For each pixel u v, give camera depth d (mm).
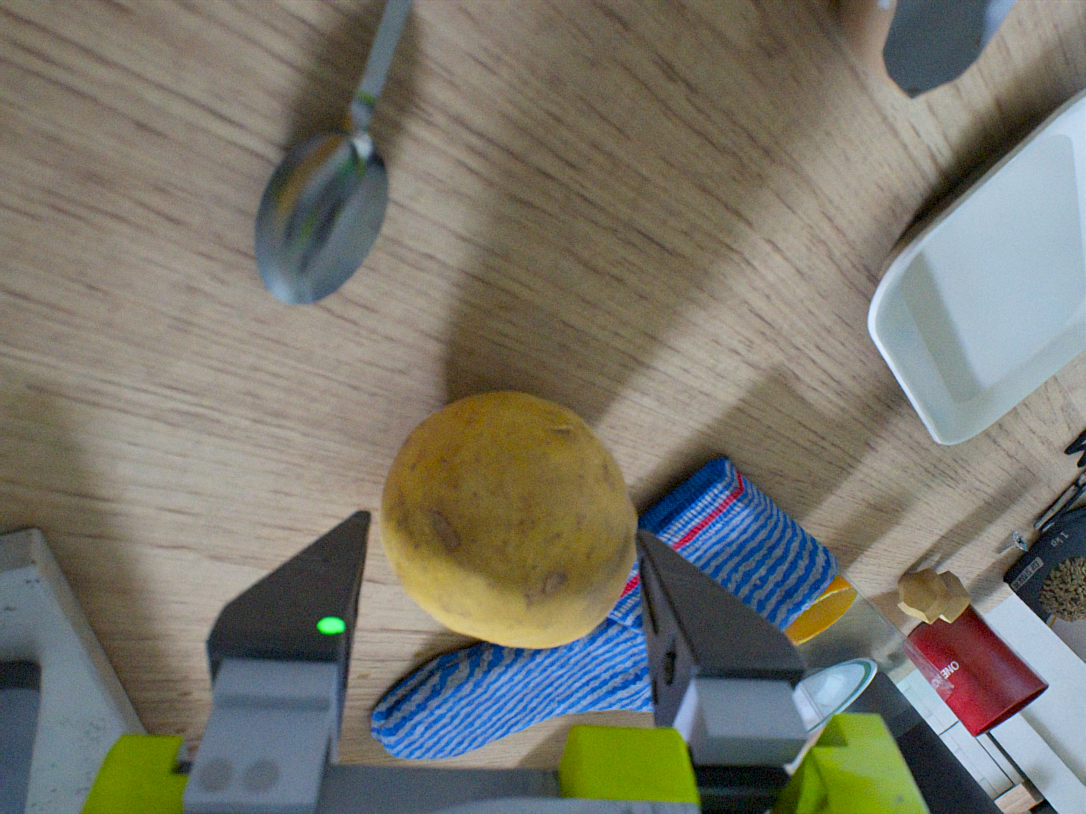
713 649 165
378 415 221
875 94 220
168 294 168
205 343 181
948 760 675
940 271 287
